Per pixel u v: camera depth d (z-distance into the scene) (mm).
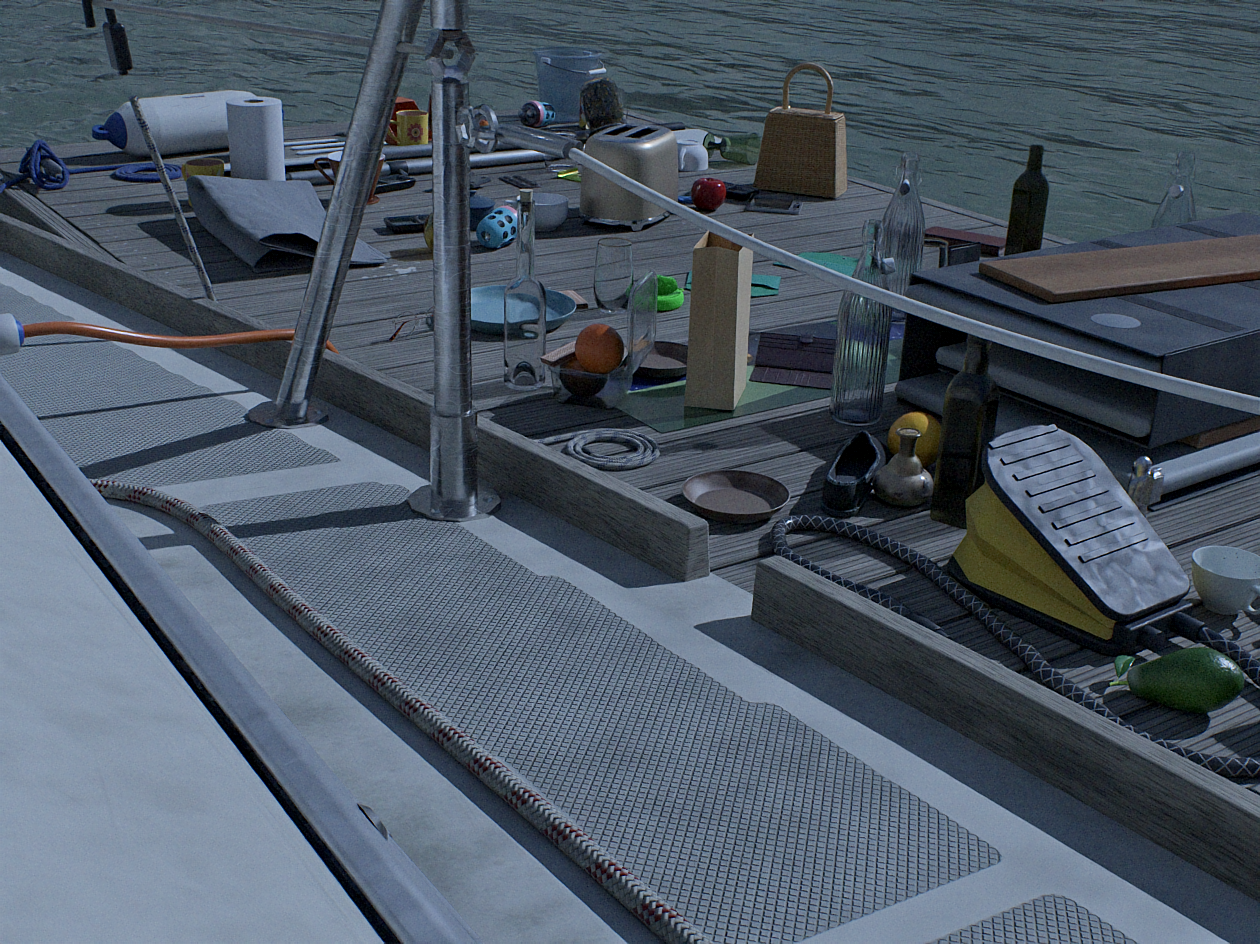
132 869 123
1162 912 643
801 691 813
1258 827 651
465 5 916
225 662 252
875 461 2163
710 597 925
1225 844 665
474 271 3128
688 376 2423
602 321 2848
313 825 214
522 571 945
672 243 3390
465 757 710
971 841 685
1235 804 660
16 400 359
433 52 921
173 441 1150
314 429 1199
